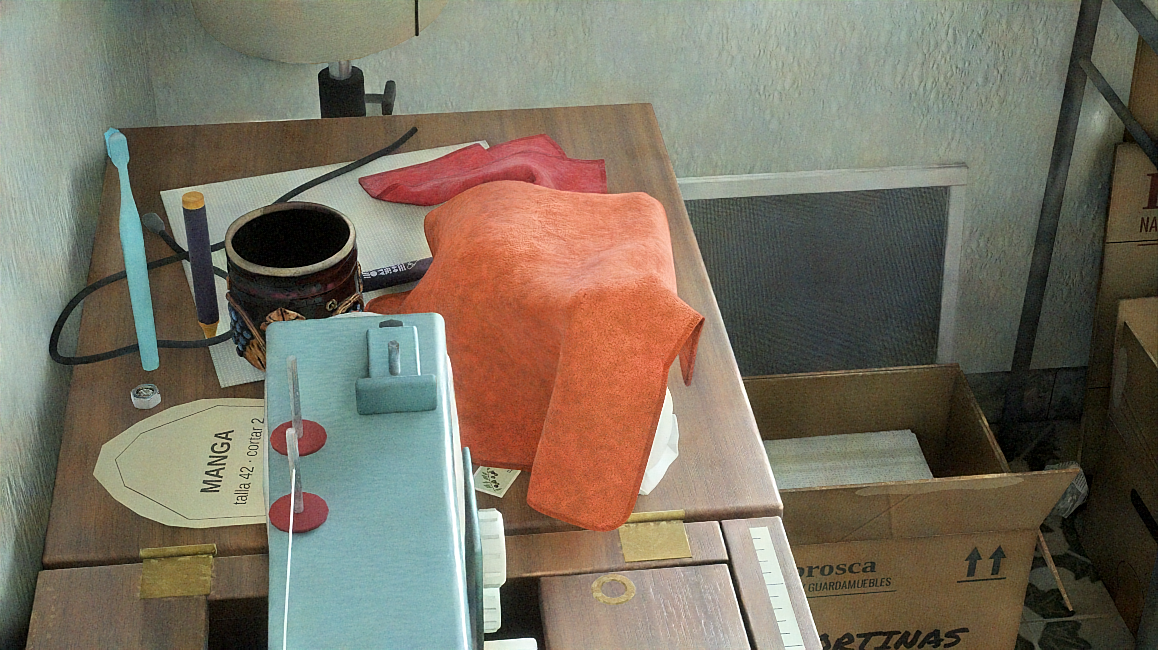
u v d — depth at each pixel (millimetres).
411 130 1502
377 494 789
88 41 1559
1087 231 2286
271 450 815
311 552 759
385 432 823
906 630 1954
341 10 1556
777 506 1138
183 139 1497
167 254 1359
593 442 1096
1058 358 2397
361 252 1362
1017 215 2260
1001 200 2244
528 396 1169
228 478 1151
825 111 2143
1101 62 2150
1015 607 1954
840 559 1884
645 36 2060
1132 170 2176
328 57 1583
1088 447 2331
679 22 2055
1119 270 2230
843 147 2174
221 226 1388
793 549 1868
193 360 1253
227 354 1256
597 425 1090
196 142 1494
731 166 2171
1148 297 2089
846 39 2093
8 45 1202
